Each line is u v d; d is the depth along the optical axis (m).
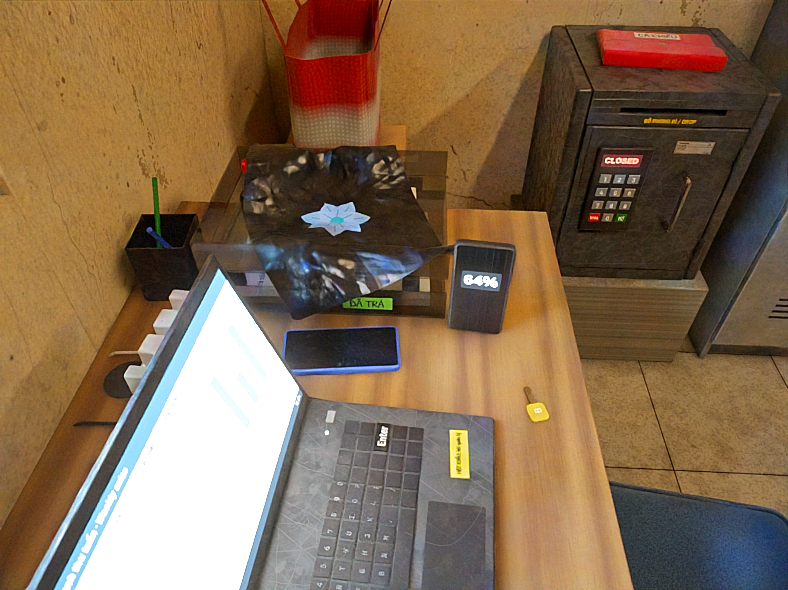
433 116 1.694
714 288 1.667
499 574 0.579
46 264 0.682
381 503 0.614
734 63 1.307
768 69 1.443
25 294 0.647
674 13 1.468
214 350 0.542
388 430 0.676
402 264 0.733
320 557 0.574
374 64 1.191
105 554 0.393
